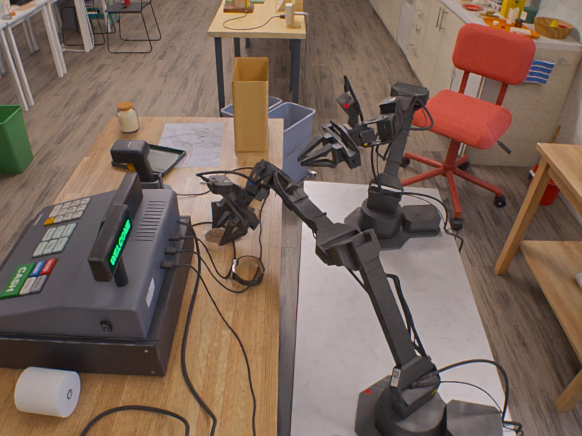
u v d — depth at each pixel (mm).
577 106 2720
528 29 2752
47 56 4775
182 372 831
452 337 1081
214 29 2704
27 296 755
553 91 2805
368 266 821
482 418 860
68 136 3374
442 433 870
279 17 2765
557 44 2608
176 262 911
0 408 756
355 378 991
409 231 1369
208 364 846
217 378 823
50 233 890
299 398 952
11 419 741
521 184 3000
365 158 3204
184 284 978
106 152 1439
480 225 2642
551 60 2674
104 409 766
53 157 3135
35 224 946
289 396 1773
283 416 1706
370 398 944
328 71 4509
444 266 1274
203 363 847
